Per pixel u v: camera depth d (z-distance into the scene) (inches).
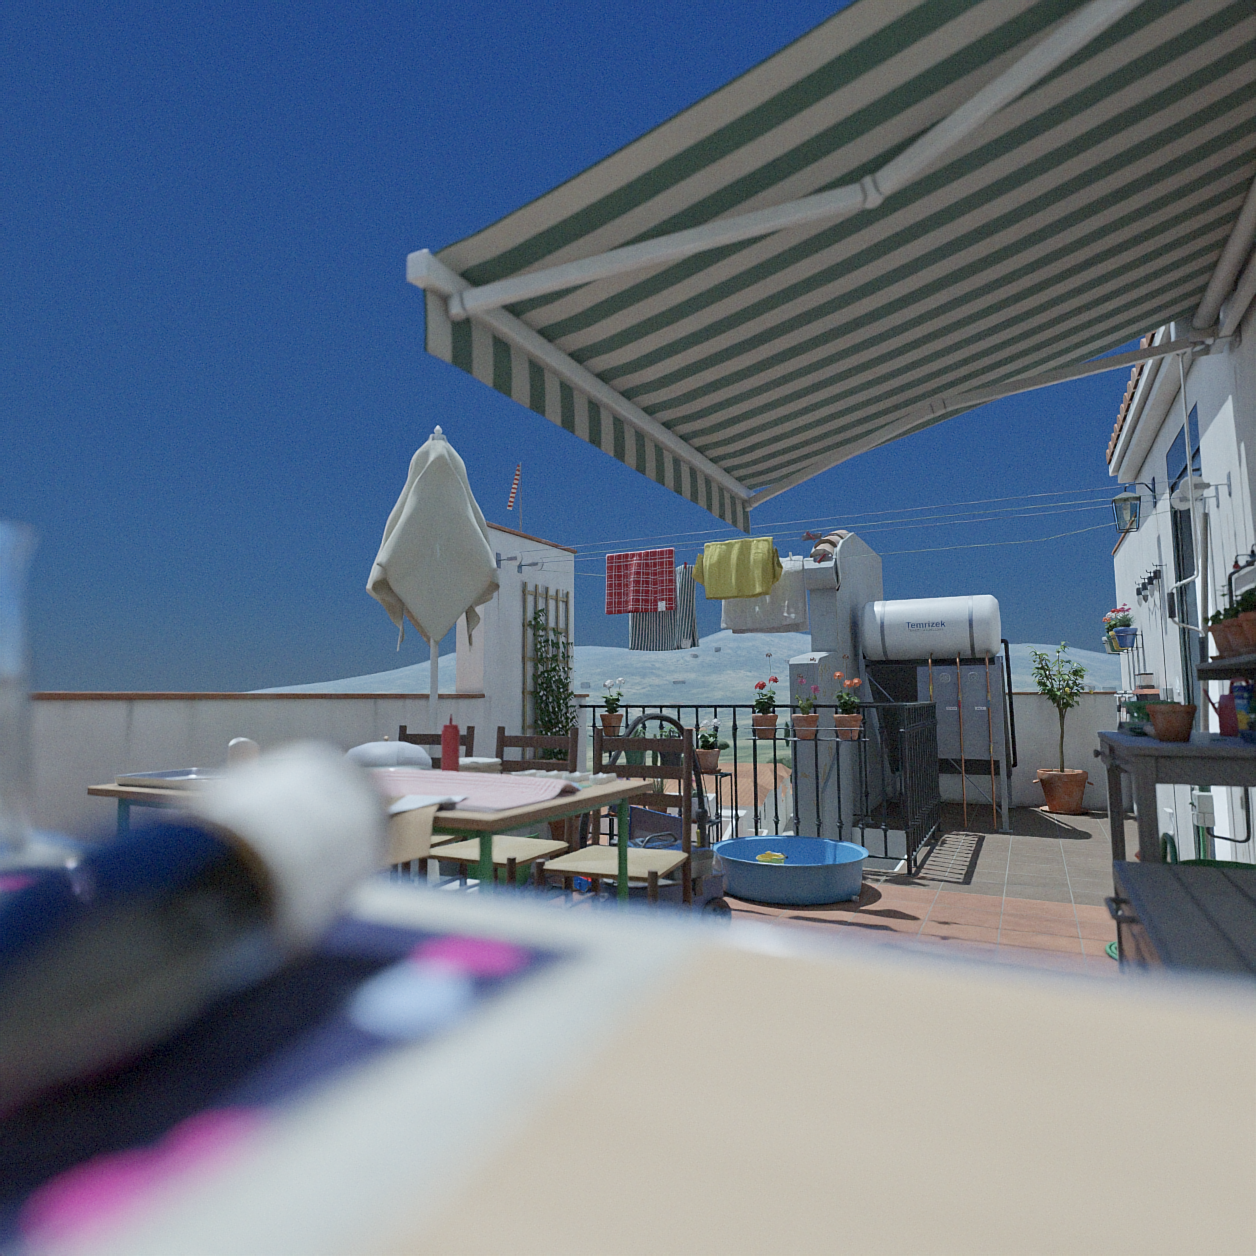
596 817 114.89
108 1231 5.40
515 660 187.08
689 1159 5.05
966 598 239.18
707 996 7.81
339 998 9.58
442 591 142.65
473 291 70.07
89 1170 6.10
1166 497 172.30
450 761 92.73
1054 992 7.85
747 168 65.59
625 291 78.38
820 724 209.63
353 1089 7.34
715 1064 6.36
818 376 105.57
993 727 227.90
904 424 120.89
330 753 11.18
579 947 11.48
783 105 60.01
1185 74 68.06
